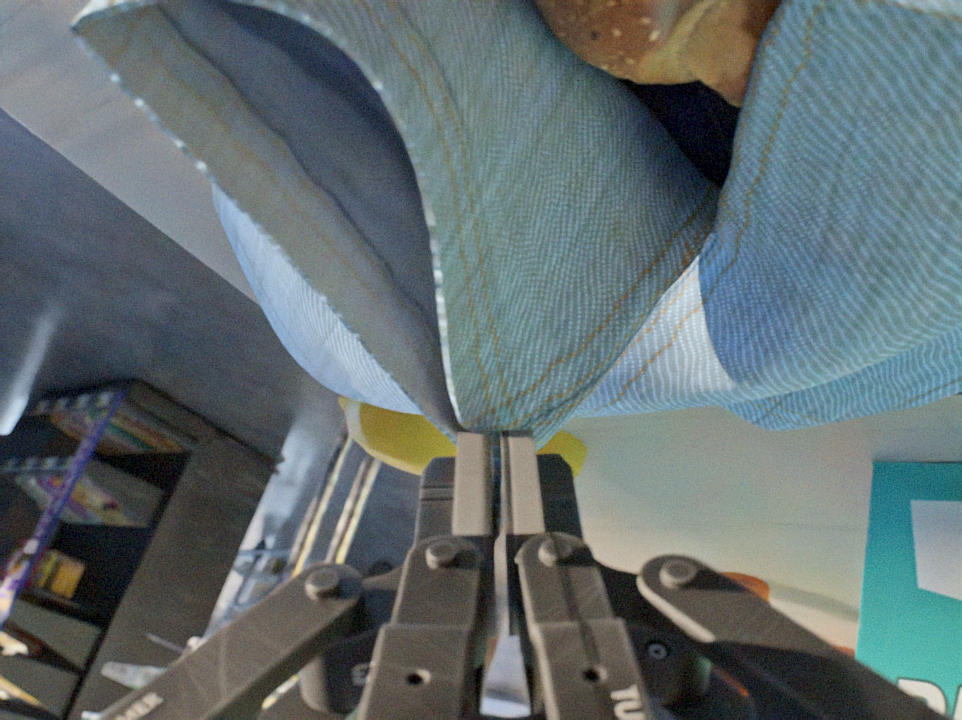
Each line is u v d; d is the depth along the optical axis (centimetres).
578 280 19.0
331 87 16.8
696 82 20.4
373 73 12.7
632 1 14.7
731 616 13.2
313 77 16.5
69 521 349.1
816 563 44.2
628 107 19.9
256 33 15.7
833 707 11.7
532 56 17.0
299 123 16.0
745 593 13.6
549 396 19.2
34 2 25.2
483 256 16.5
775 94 15.7
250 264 28.8
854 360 19.4
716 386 20.8
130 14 13.8
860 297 17.9
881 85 14.7
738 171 17.7
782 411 30.4
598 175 19.1
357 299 16.6
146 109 13.7
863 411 29.3
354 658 14.0
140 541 314.6
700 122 21.4
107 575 315.4
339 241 16.4
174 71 14.2
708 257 20.9
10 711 305.9
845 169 16.2
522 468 17.1
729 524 43.2
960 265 17.0
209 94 14.6
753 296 19.7
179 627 316.0
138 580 303.9
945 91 14.4
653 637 13.8
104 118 29.1
